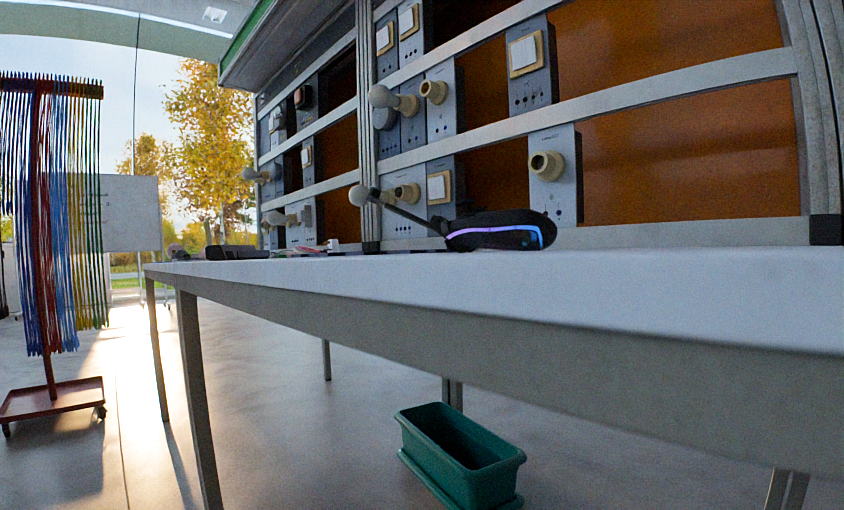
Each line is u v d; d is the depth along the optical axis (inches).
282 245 69.57
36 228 60.32
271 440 57.55
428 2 37.17
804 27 14.70
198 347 31.31
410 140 39.48
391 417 65.79
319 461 51.41
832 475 2.79
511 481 40.31
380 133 43.03
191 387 30.94
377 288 8.04
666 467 44.97
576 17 33.94
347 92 65.16
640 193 31.59
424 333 7.25
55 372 89.43
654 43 29.09
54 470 44.11
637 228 23.19
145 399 73.68
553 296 5.00
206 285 21.61
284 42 54.59
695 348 3.87
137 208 208.78
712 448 3.75
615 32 31.42
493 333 6.00
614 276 4.37
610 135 33.03
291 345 121.81
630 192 32.23
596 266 4.52
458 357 6.62
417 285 7.06
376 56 42.94
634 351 4.38
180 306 30.42
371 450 54.39
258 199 73.64
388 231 43.24
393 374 89.89
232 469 48.86
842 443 2.75
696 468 43.73
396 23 39.48
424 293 6.93
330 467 49.85
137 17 261.96
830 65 13.94
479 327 6.21
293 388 81.42
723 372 3.66
